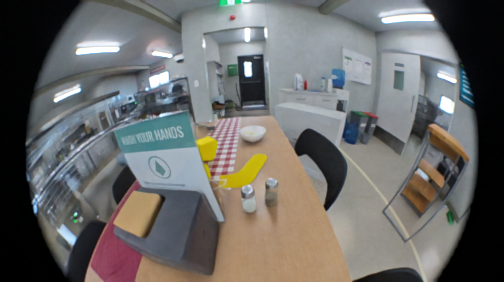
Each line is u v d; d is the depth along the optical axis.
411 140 1.963
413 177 0.726
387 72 1.407
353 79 1.934
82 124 2.082
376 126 2.159
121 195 0.379
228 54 3.993
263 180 0.462
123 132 0.177
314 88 2.108
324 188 1.266
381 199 0.924
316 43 1.654
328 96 1.713
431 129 0.280
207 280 0.175
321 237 0.250
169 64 3.924
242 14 1.399
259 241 0.268
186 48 1.655
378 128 2.099
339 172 0.443
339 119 0.973
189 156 0.210
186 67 1.842
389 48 1.046
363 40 1.425
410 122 1.140
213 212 0.296
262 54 4.028
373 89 1.993
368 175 1.295
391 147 1.731
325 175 0.567
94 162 0.822
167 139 0.192
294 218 0.316
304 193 0.390
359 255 0.549
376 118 1.921
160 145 0.197
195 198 0.218
